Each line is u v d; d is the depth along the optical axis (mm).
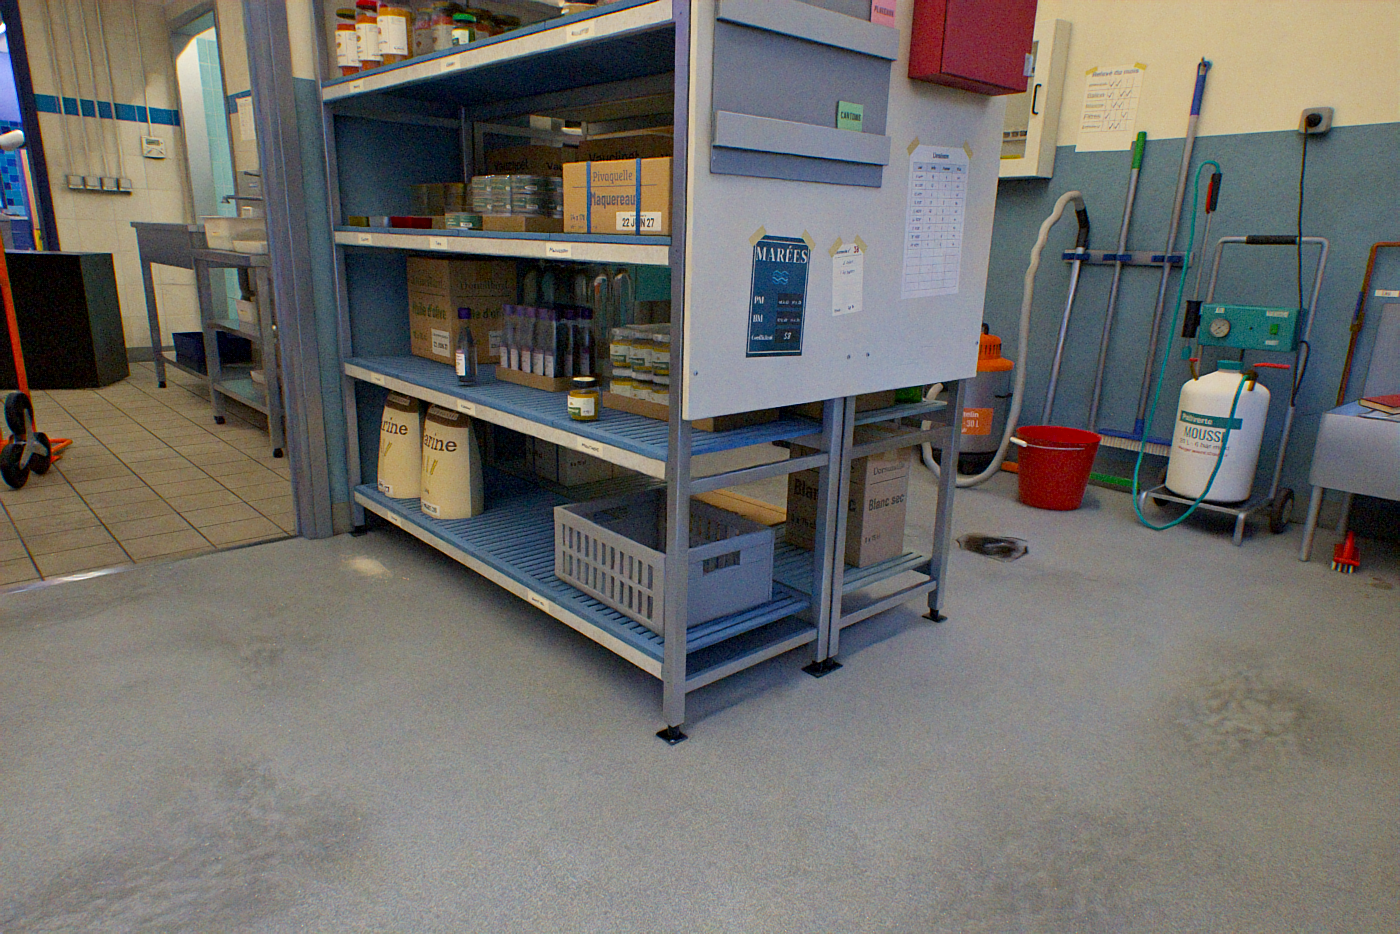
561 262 2722
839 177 1622
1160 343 3389
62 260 4789
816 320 1668
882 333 1813
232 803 1474
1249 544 2904
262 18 2344
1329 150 2931
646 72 2046
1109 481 3513
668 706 1667
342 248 2550
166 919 1232
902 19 1655
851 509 2127
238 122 5015
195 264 4127
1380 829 1499
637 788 1534
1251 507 2926
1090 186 3494
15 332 3264
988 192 1962
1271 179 3057
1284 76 2991
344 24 2335
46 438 3356
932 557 2218
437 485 2409
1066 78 3504
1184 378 3346
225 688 1834
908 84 1705
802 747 1670
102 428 4070
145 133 5749
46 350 4878
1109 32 3366
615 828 1430
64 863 1336
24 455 3172
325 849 1370
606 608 1884
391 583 2389
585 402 1796
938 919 1261
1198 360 3154
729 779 1566
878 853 1390
